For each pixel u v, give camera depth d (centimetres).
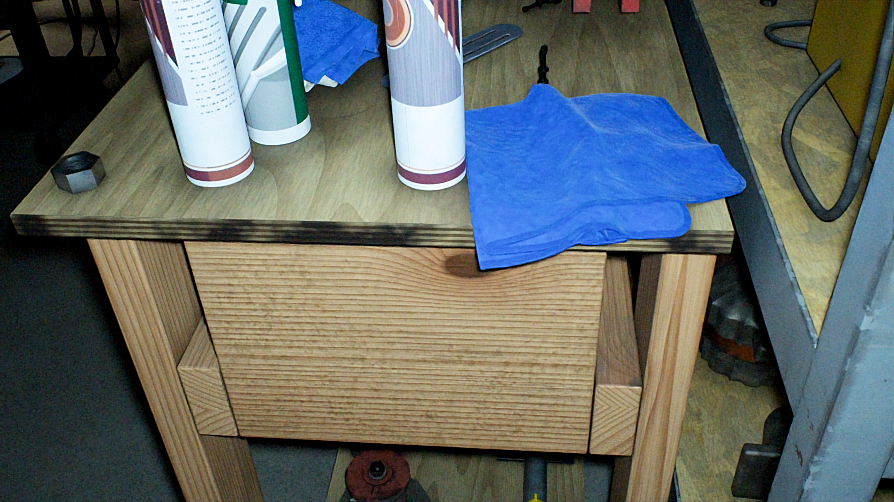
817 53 68.6
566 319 63.6
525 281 61.7
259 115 63.4
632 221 53.7
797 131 63.5
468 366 67.8
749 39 77.1
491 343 65.9
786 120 62.6
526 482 119.1
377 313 65.1
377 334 66.5
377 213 57.0
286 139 64.8
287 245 61.8
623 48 76.6
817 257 51.4
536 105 64.3
